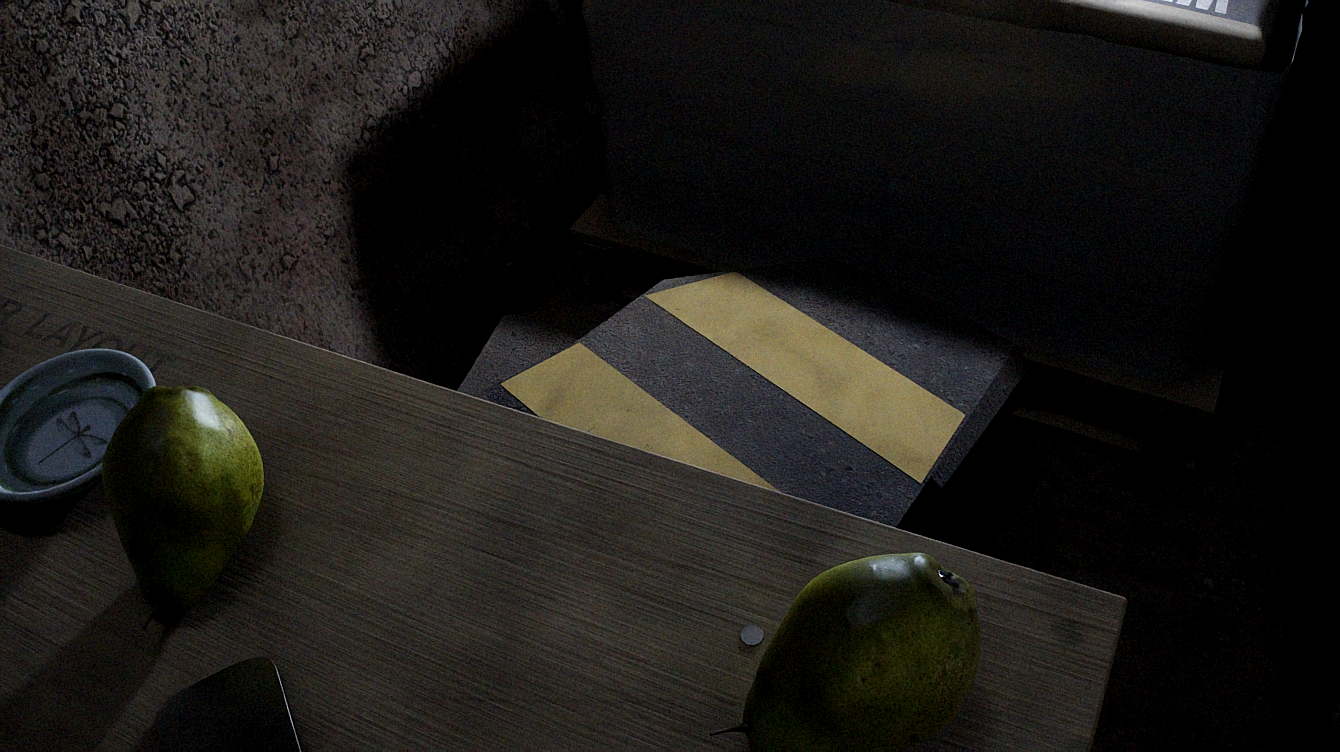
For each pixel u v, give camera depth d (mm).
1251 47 1097
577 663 441
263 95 1496
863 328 1268
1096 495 1452
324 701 437
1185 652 1285
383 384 556
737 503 488
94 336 600
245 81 1483
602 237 1702
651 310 1317
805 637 369
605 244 1707
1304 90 2052
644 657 440
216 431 460
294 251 1511
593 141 1980
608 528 485
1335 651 1121
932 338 1248
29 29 1278
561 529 486
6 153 1246
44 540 504
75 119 1313
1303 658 1262
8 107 1250
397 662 447
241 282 1452
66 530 507
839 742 375
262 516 504
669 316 1307
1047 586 446
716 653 439
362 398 550
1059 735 402
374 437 532
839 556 465
